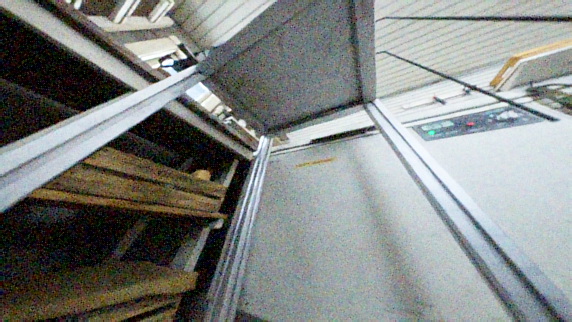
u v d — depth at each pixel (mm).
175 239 700
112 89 436
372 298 289
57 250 433
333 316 295
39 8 266
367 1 253
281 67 391
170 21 951
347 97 467
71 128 168
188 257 487
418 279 280
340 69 388
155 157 726
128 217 583
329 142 654
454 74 1403
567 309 123
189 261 481
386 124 351
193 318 502
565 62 924
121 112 215
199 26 1125
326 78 413
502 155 355
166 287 318
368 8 260
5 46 339
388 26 1087
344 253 357
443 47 1200
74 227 469
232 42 318
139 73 385
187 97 467
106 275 385
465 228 180
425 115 525
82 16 298
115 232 541
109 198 287
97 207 322
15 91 448
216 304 260
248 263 442
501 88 1091
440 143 439
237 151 645
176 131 616
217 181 737
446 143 432
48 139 153
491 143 382
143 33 858
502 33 1103
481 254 162
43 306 209
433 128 477
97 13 653
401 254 313
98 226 512
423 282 275
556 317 125
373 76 372
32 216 415
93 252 487
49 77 409
